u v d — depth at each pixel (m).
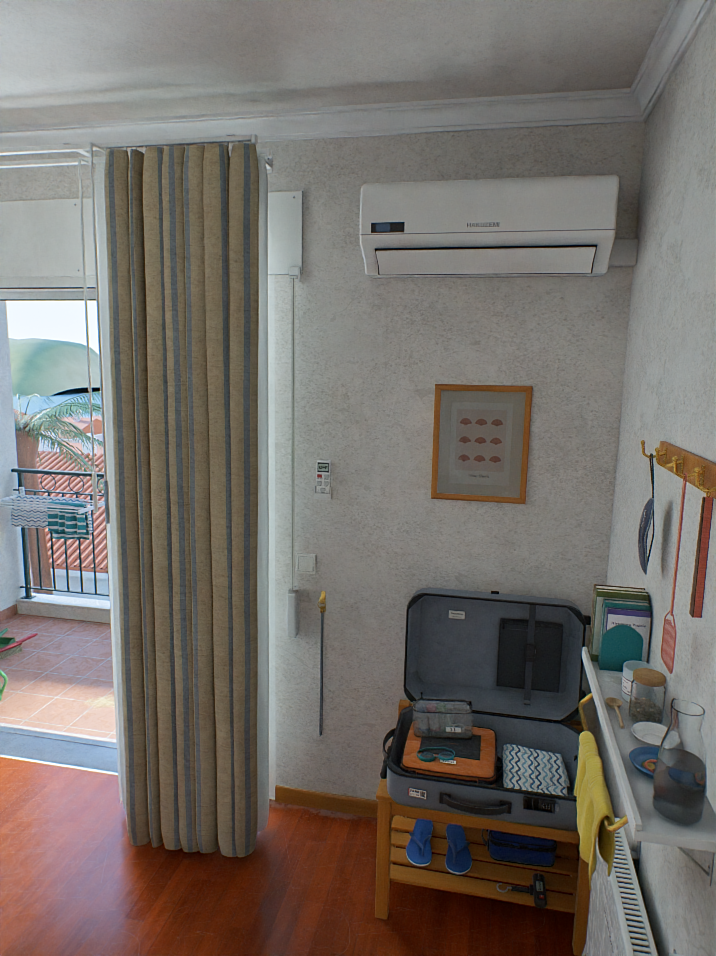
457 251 2.120
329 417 2.483
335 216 2.362
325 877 2.375
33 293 2.785
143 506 2.233
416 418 2.417
